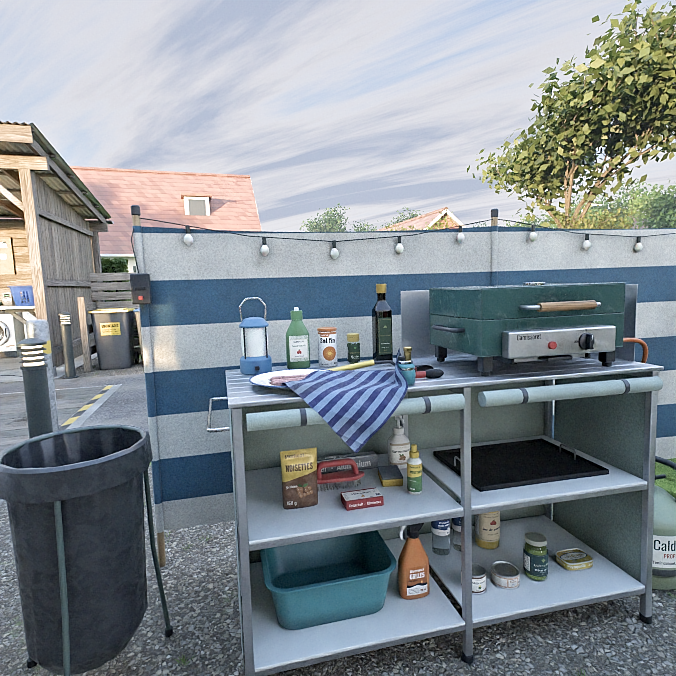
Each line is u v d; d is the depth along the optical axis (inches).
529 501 53.22
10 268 329.94
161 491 71.94
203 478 73.25
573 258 85.37
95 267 343.50
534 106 631.98
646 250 88.54
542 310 49.96
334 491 56.04
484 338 50.93
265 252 70.62
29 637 47.61
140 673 53.40
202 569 71.82
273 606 56.01
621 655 54.07
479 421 71.45
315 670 52.72
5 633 60.77
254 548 46.00
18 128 210.84
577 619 59.53
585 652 54.48
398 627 52.07
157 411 70.68
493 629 58.02
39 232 232.16
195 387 71.63
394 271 77.07
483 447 68.23
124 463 47.16
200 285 70.46
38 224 231.65
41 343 101.56
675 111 563.20
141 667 54.18
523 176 731.67
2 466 44.49
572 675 51.48
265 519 49.94
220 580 69.00
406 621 52.93
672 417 94.37
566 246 84.77
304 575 61.36
